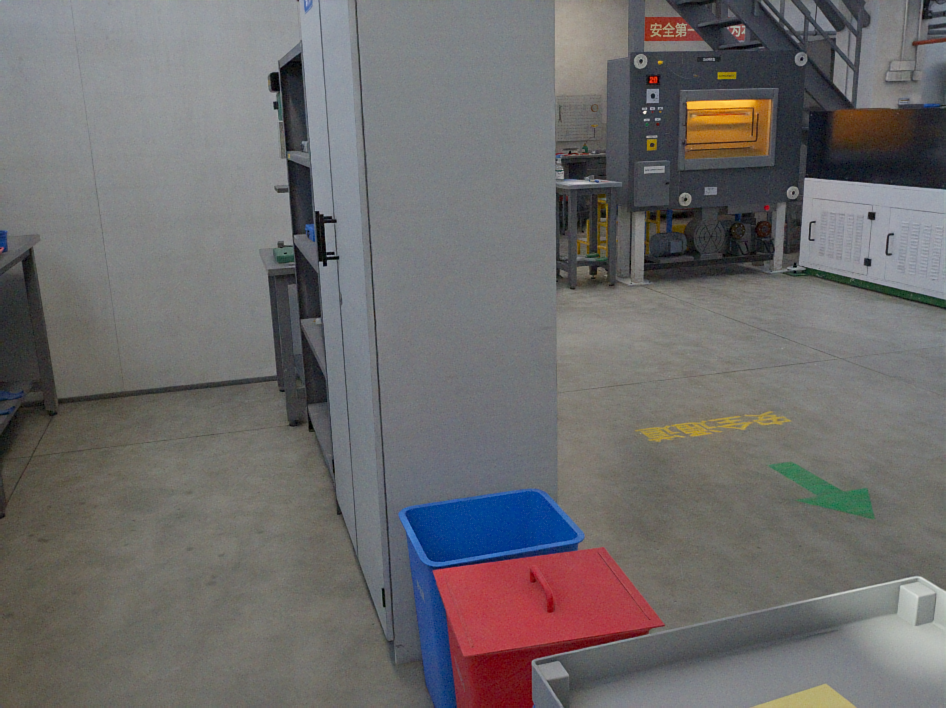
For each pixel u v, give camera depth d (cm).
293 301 458.2
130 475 344.2
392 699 206.2
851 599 94.9
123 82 411.4
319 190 258.3
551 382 212.5
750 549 271.2
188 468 349.5
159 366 446.8
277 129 435.7
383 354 198.9
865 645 92.0
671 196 681.3
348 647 227.1
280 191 380.3
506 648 148.3
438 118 189.7
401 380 201.6
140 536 292.5
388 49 183.4
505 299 204.0
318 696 208.1
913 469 326.9
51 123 407.0
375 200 190.1
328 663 220.7
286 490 325.6
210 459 358.2
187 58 416.7
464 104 190.6
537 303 206.5
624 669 87.8
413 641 218.8
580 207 1098.3
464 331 203.0
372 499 217.1
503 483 215.4
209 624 239.6
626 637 154.3
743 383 435.8
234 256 444.4
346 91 192.0
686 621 234.0
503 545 212.3
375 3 180.5
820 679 86.7
